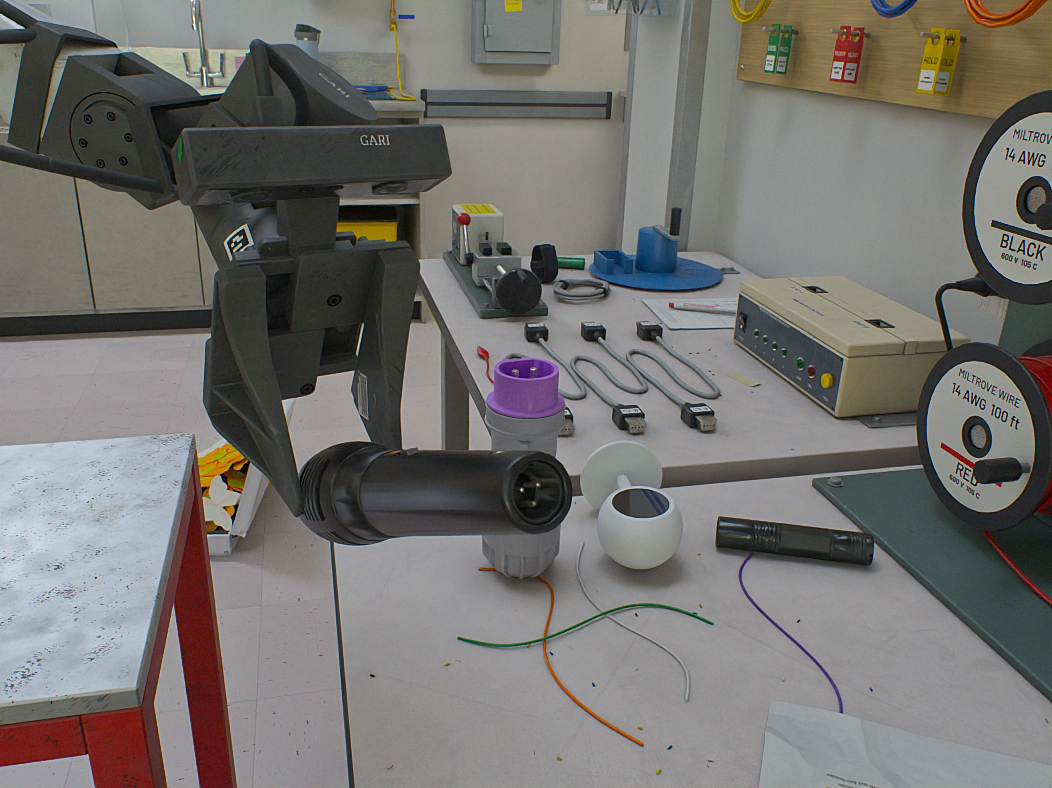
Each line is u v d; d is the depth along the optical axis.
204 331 3.673
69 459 0.830
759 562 0.723
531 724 0.549
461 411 1.625
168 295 3.541
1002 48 0.983
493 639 0.623
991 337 1.050
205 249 3.509
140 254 3.460
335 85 0.501
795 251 1.457
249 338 0.433
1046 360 0.721
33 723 0.550
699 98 1.626
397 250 0.466
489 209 1.510
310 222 0.444
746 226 1.612
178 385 3.140
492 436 0.656
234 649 1.855
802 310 1.065
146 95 0.490
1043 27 0.928
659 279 1.470
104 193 3.350
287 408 2.339
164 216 3.428
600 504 0.779
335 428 2.854
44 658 0.577
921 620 0.658
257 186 0.397
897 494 0.819
